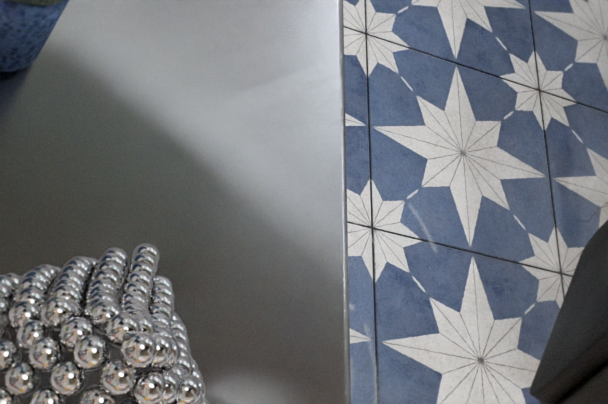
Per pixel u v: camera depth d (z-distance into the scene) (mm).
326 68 250
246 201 224
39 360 150
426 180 1443
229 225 219
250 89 237
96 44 222
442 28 1583
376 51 1499
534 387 110
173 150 221
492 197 1488
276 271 220
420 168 1447
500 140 1543
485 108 1556
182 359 167
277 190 229
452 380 1325
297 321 218
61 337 151
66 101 213
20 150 204
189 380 158
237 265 216
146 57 227
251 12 246
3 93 208
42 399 149
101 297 163
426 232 1405
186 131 224
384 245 1363
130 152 216
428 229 1409
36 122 208
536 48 1666
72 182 207
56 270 184
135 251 199
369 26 1513
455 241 1422
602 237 125
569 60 1693
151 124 221
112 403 148
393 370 1290
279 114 238
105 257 188
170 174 218
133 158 215
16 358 154
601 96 1693
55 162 207
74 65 218
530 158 1557
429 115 1496
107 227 206
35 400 149
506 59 1622
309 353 216
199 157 223
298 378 212
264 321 214
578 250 1525
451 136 1500
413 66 1521
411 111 1483
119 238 206
